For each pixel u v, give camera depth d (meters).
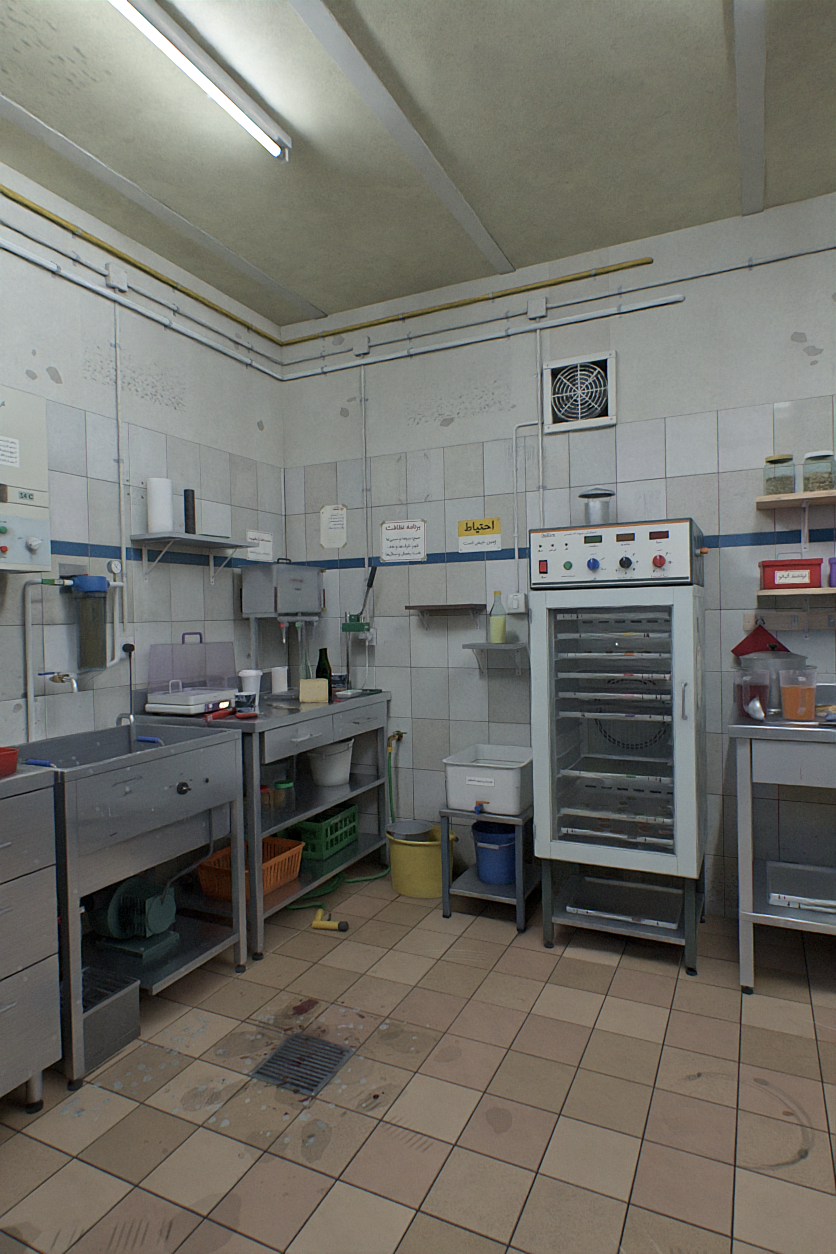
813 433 2.670
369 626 3.443
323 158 2.365
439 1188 1.536
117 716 2.747
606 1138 1.671
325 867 3.070
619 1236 1.409
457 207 2.649
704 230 2.817
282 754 2.693
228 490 3.341
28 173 2.410
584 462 3.047
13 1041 1.707
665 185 2.557
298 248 2.938
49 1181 1.579
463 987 2.361
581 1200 1.497
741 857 2.275
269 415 3.630
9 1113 1.800
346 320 3.548
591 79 2.039
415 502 3.408
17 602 2.382
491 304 3.213
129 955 2.332
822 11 1.823
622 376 2.969
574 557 2.491
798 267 2.677
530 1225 1.439
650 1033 2.082
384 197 2.593
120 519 2.763
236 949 2.491
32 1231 1.450
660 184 2.550
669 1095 1.815
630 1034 2.079
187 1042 2.086
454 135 2.265
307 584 3.414
